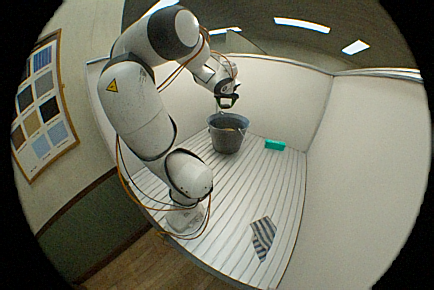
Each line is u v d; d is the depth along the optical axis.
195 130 1.117
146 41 0.106
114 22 0.234
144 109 0.151
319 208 0.347
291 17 1.178
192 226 0.421
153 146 0.191
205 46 0.257
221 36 3.367
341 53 1.593
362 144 0.204
